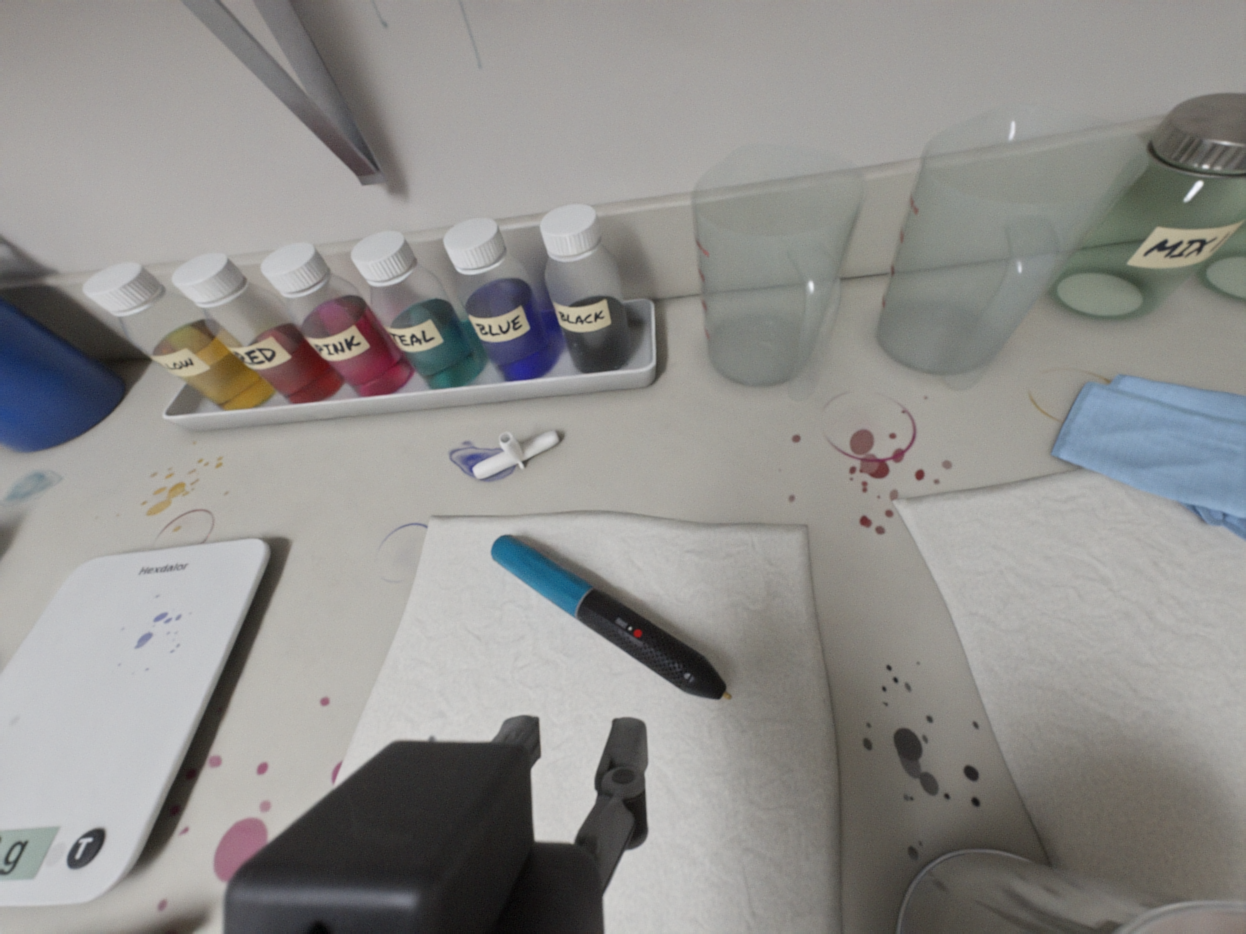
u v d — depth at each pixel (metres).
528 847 0.090
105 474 0.483
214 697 0.341
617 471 0.398
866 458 0.371
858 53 0.357
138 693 0.332
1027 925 0.160
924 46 0.355
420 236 0.456
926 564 0.322
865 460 0.370
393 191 0.438
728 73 0.366
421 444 0.446
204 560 0.385
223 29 0.286
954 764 0.262
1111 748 0.257
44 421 0.496
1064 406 0.373
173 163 0.424
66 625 0.370
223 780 0.311
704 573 0.339
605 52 0.356
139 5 0.342
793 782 0.266
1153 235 0.356
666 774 0.277
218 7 0.275
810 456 0.380
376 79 0.371
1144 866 0.233
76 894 0.273
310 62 0.346
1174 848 0.235
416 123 0.394
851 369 0.423
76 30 0.354
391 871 0.064
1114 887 0.160
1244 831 0.235
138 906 0.281
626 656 0.316
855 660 0.296
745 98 0.379
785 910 0.239
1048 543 0.317
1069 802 0.247
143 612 0.367
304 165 0.422
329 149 0.374
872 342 0.437
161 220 0.465
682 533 0.358
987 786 0.255
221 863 0.285
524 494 0.399
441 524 0.393
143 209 0.457
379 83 0.373
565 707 0.304
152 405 0.534
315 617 0.364
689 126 0.394
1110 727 0.262
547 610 0.341
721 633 0.315
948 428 0.377
